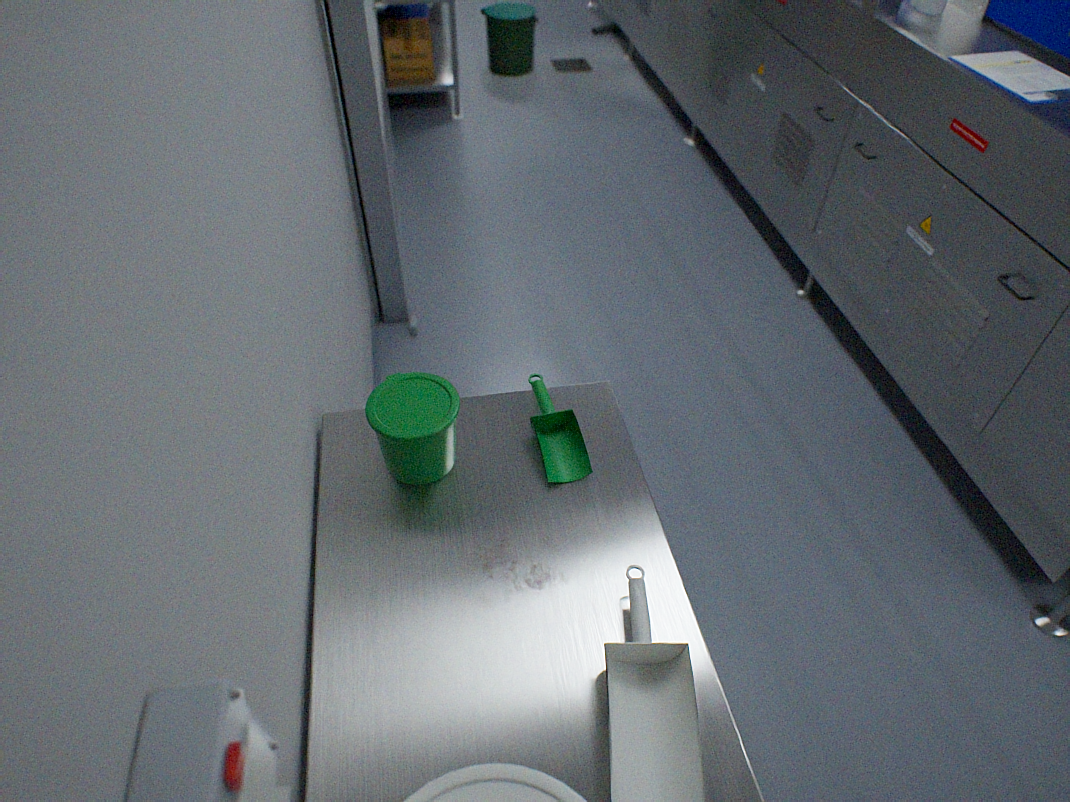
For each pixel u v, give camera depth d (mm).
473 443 1120
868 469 2210
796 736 1639
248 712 478
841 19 2321
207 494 598
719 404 2402
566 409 1176
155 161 568
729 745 804
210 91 755
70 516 379
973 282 1894
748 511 2089
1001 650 1796
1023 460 1799
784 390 2456
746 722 1660
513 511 1029
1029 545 1836
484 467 1086
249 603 680
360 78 2042
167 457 521
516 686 848
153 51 593
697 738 773
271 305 929
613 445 1122
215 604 586
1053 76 1820
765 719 1665
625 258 3012
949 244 1964
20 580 329
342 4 1901
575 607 922
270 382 873
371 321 2515
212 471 618
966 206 1887
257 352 826
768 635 1814
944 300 2006
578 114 4029
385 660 868
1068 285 1615
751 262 3006
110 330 452
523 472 1080
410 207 3279
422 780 773
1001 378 1838
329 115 1920
